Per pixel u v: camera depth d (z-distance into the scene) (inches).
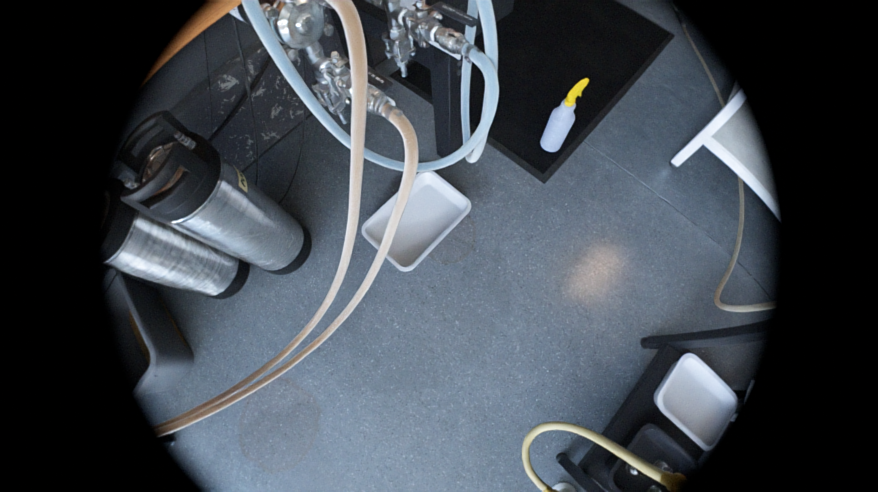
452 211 44.44
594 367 36.85
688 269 40.33
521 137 48.10
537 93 51.11
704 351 36.54
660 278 40.12
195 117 36.43
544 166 46.24
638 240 42.06
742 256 40.50
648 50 54.85
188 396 37.05
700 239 41.71
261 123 45.41
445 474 33.59
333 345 39.00
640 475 27.34
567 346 37.86
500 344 38.30
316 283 41.81
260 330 39.90
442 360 37.94
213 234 27.30
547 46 55.16
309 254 43.10
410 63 54.69
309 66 45.01
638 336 37.78
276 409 36.50
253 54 37.01
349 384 37.35
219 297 39.96
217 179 24.39
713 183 44.72
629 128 48.56
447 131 39.09
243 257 33.83
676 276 40.10
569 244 42.27
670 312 38.54
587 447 33.80
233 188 26.71
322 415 36.19
